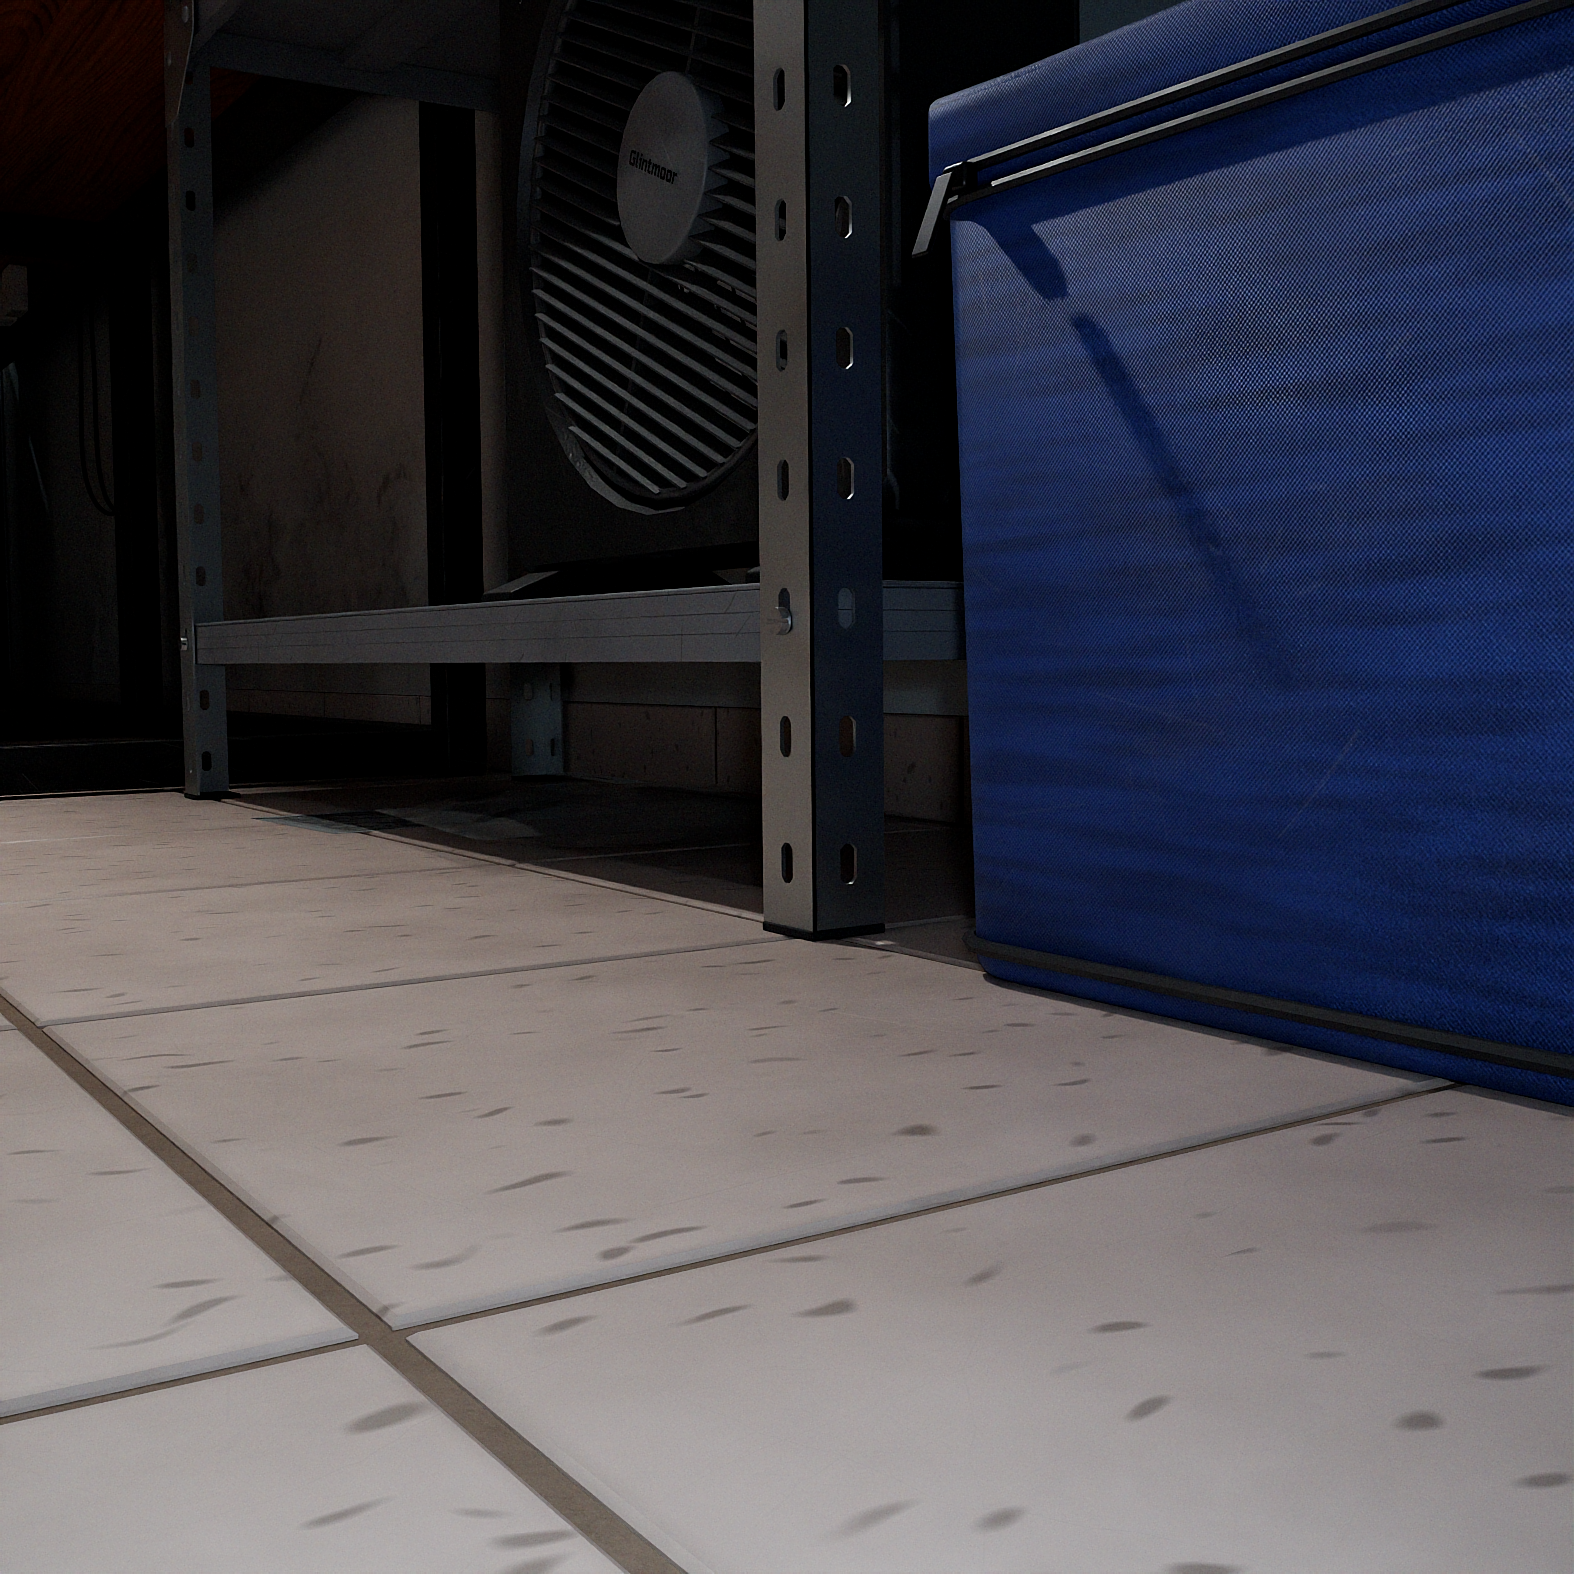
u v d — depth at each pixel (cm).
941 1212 35.5
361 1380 27.4
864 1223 35.5
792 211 67.7
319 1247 33.7
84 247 243.8
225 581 244.9
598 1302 30.7
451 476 162.3
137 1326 29.6
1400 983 46.1
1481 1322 29.2
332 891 85.1
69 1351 28.5
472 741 165.0
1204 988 51.4
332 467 207.2
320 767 157.0
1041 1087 45.6
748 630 72.4
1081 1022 53.5
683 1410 26.2
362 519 199.8
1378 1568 21.4
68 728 254.7
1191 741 51.6
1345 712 46.9
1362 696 46.4
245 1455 24.8
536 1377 27.5
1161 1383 27.0
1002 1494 23.5
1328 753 47.5
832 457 68.3
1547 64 40.6
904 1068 47.8
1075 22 79.3
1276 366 48.0
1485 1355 27.8
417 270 183.4
